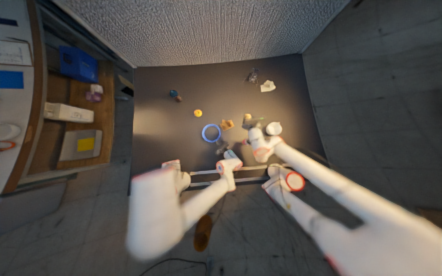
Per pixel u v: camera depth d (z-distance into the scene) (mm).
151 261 1519
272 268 1498
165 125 958
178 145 927
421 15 2059
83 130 1515
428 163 1714
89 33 2087
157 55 948
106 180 1682
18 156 1015
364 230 319
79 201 1646
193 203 399
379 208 321
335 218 1588
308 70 1974
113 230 1580
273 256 1514
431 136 1770
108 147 1545
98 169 1709
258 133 523
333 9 815
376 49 2001
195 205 395
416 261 270
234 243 1532
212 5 674
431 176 1689
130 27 767
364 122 1807
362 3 2134
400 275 265
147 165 900
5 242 1605
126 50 911
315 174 404
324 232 343
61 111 1387
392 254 280
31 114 1072
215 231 1553
